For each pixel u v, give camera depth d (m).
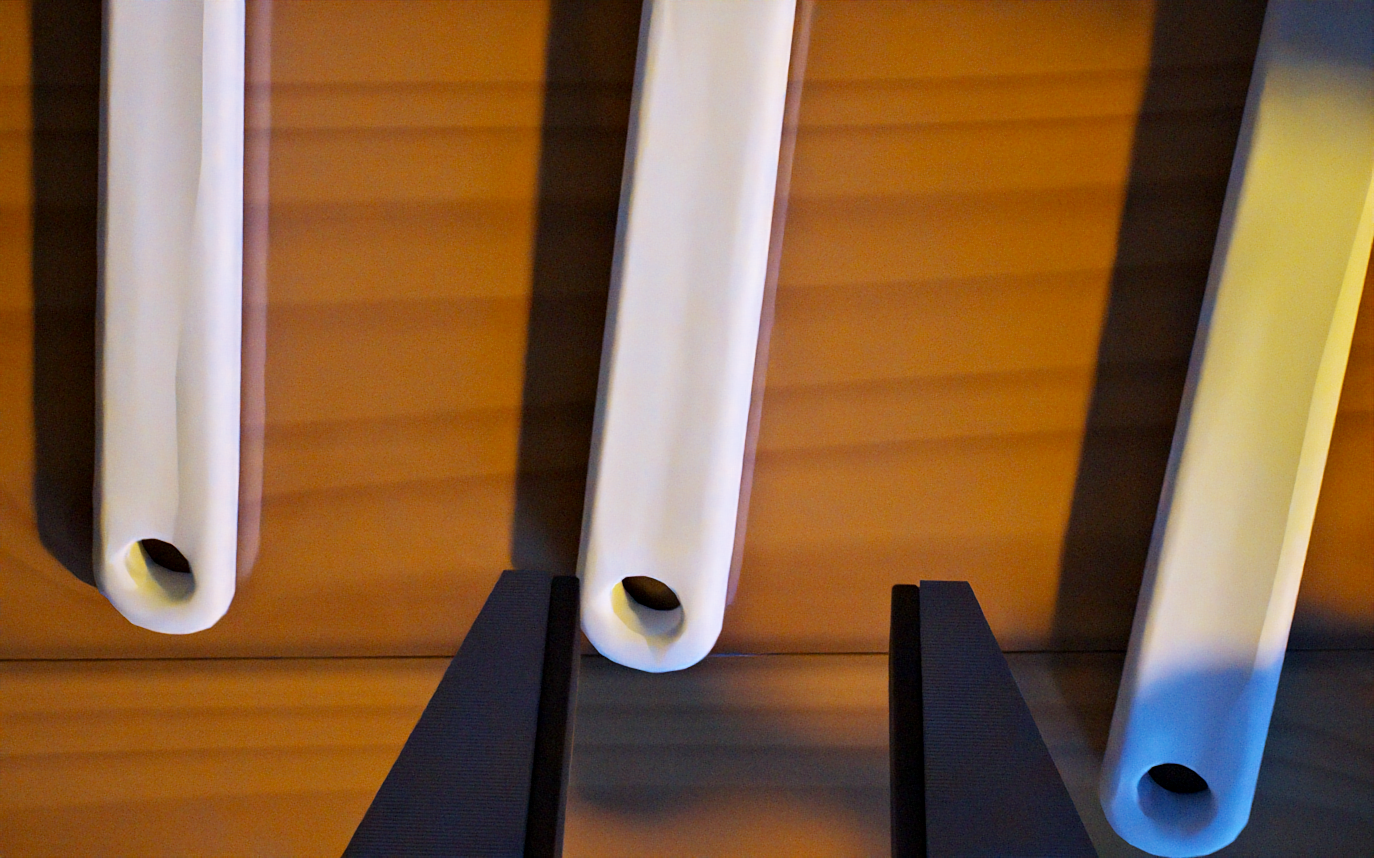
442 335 0.452
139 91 0.434
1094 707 0.460
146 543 0.484
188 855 0.514
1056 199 0.420
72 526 0.485
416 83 0.433
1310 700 0.451
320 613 0.483
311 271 0.452
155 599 0.479
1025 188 0.420
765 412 0.447
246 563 0.481
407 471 0.466
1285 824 0.463
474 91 0.431
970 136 0.418
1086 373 0.432
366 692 0.489
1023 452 0.441
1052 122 0.415
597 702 0.480
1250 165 0.401
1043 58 0.410
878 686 0.467
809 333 0.439
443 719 0.261
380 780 0.497
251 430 0.468
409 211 0.443
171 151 0.438
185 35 0.427
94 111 0.446
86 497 0.482
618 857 0.494
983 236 0.425
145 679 0.497
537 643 0.269
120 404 0.461
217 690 0.495
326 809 0.503
